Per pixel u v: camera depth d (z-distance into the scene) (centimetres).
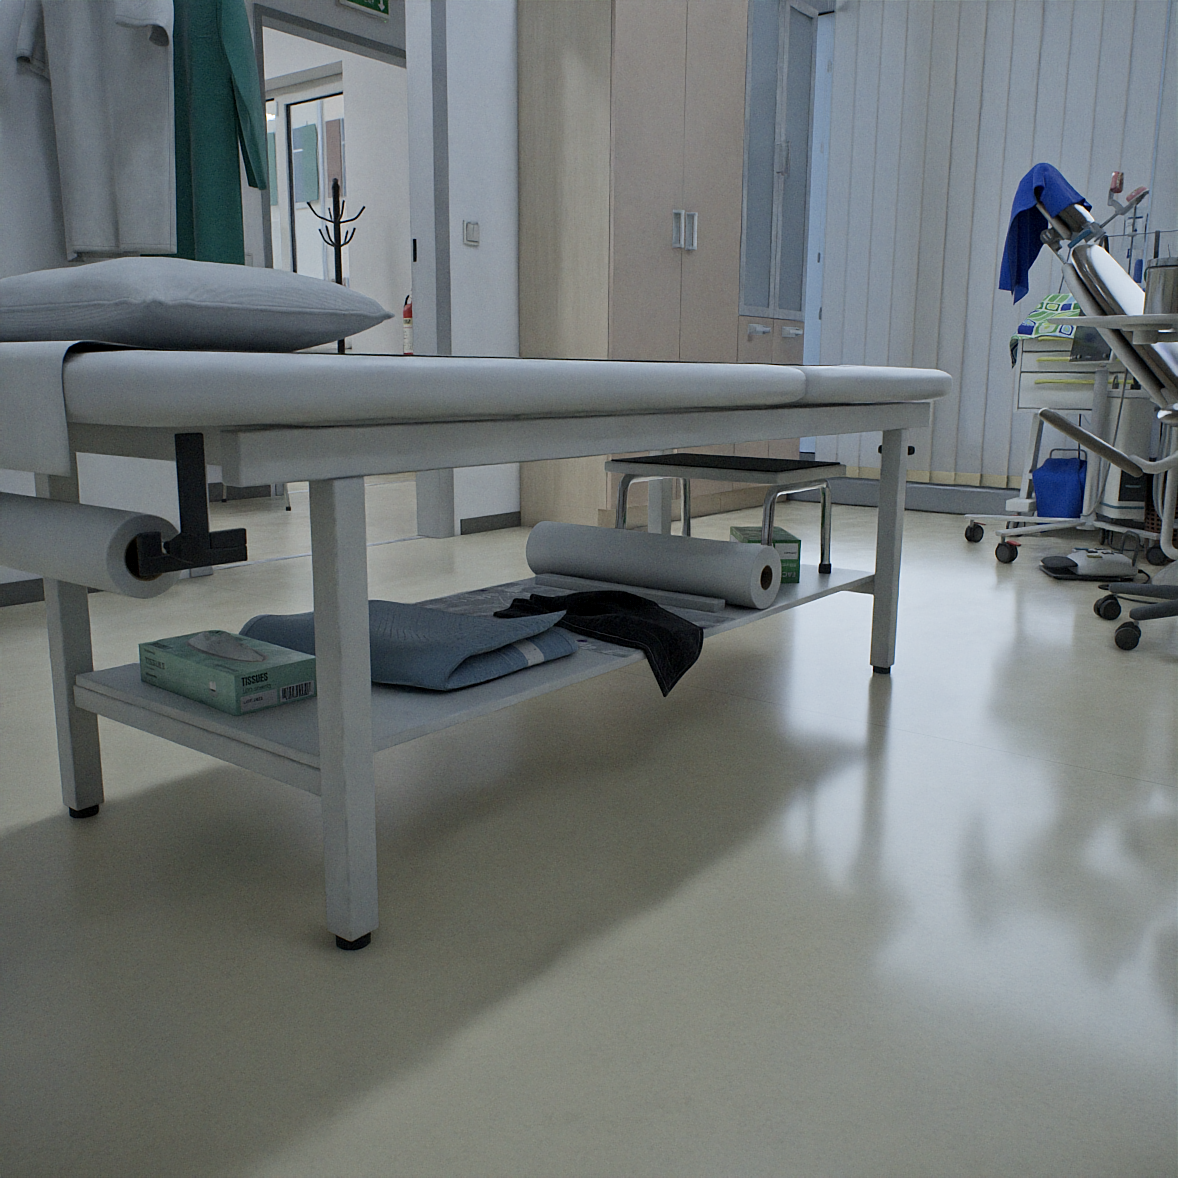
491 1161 84.9
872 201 489.9
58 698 146.5
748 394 161.0
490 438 122.7
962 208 467.8
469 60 387.1
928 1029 102.4
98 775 149.7
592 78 387.0
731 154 446.1
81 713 146.7
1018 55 446.4
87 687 143.2
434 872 133.9
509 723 191.0
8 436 95.7
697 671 225.4
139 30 243.4
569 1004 106.1
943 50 463.7
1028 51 443.2
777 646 246.7
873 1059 97.9
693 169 426.0
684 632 167.2
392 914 123.4
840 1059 97.8
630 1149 86.3
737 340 468.0
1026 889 130.6
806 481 211.3
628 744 180.7
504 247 412.6
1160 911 125.4
